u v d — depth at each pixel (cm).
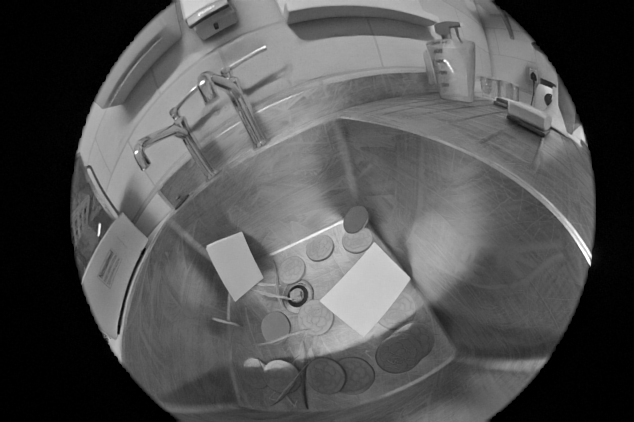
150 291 11.3
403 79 31.6
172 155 24.4
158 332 7.9
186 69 13.6
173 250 22.0
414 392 8.2
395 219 23.1
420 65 30.0
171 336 10.0
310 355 19.3
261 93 26.5
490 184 6.1
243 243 33.0
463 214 9.4
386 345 16.3
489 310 7.0
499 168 5.2
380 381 12.9
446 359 11.6
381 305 22.0
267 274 35.8
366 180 28.3
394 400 8.3
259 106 28.3
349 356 17.9
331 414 8.4
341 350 19.1
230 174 25.4
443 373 9.0
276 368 16.1
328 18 17.2
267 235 36.7
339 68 27.8
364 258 24.6
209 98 9.9
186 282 21.8
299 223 37.9
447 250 12.8
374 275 23.9
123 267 8.8
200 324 18.7
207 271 30.3
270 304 29.2
